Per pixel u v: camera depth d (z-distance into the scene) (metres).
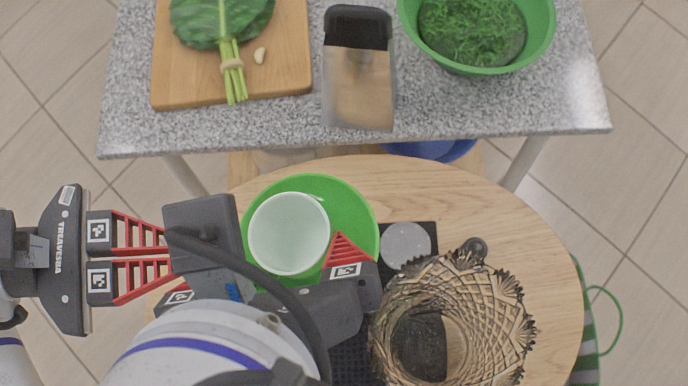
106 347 1.509
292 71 0.870
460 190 0.850
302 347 0.269
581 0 1.881
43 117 1.752
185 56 0.883
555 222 1.620
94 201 1.654
